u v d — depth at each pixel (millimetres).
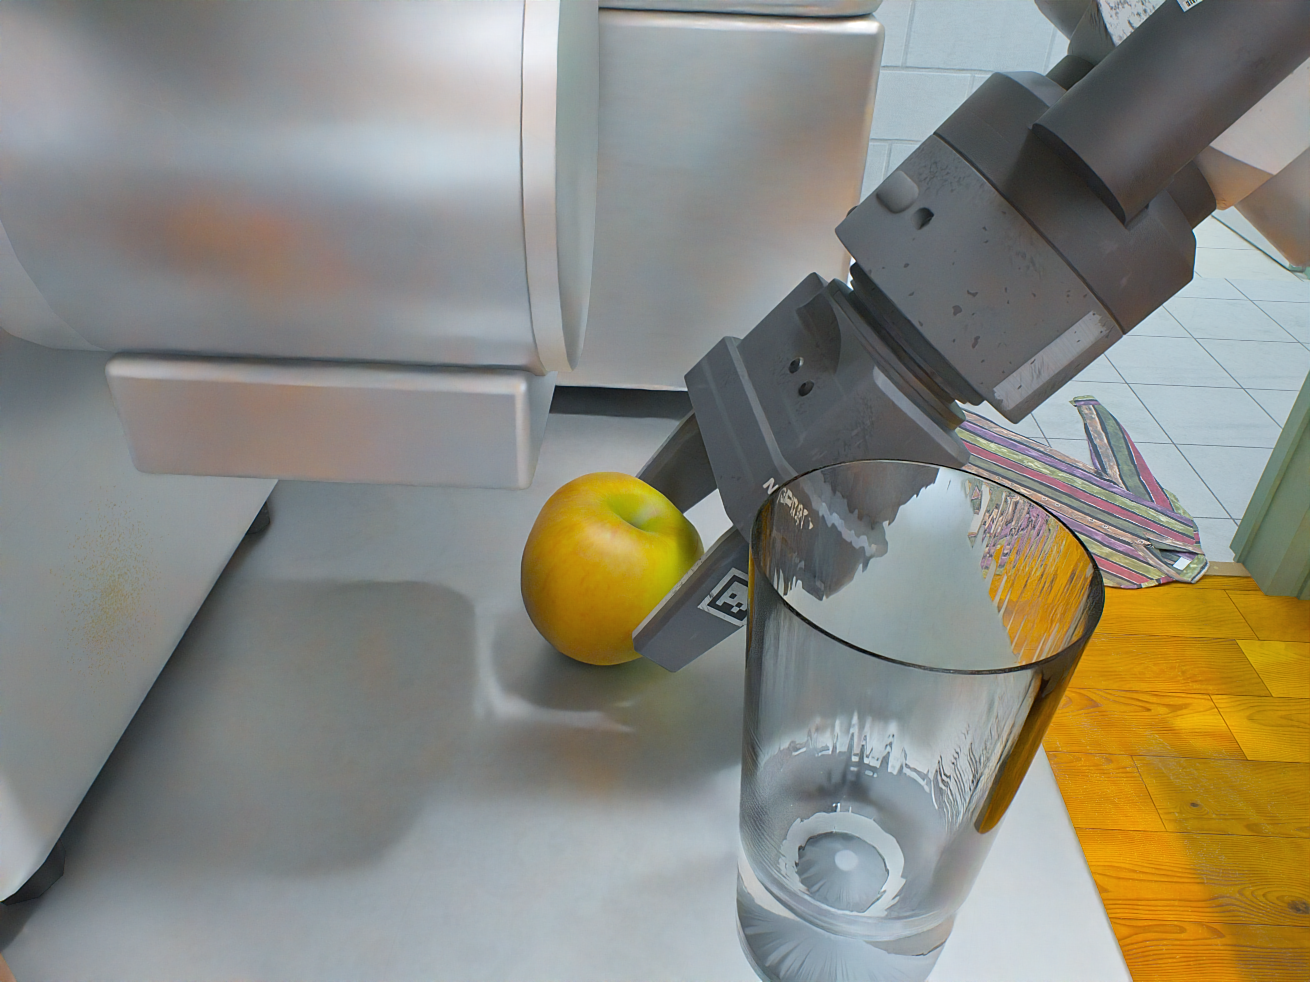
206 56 199
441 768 338
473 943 286
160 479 329
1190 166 275
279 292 226
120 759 336
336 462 268
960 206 284
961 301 285
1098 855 1381
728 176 465
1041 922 298
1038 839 323
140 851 307
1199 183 279
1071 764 1514
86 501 287
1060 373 301
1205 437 2356
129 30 199
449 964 281
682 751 348
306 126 202
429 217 210
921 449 307
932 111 2878
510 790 332
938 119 2890
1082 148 246
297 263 219
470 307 227
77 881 298
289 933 287
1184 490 2161
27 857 270
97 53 200
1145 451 2292
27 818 266
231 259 218
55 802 278
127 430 264
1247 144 265
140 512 317
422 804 326
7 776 257
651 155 461
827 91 443
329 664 377
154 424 262
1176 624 1792
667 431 528
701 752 348
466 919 293
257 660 377
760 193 469
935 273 286
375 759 340
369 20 199
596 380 527
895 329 305
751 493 306
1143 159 245
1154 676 1679
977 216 281
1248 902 1328
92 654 293
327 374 254
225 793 326
